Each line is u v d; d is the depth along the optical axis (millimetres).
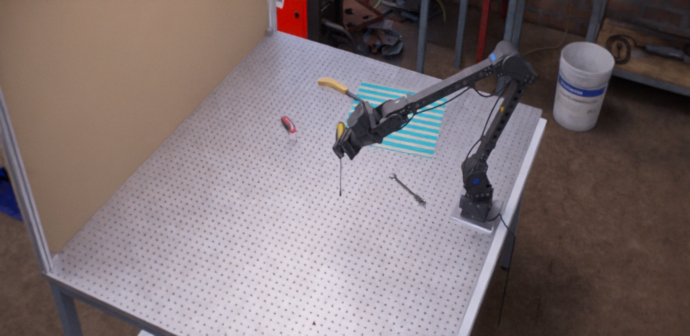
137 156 2691
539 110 3041
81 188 2442
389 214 2580
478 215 2537
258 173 2714
